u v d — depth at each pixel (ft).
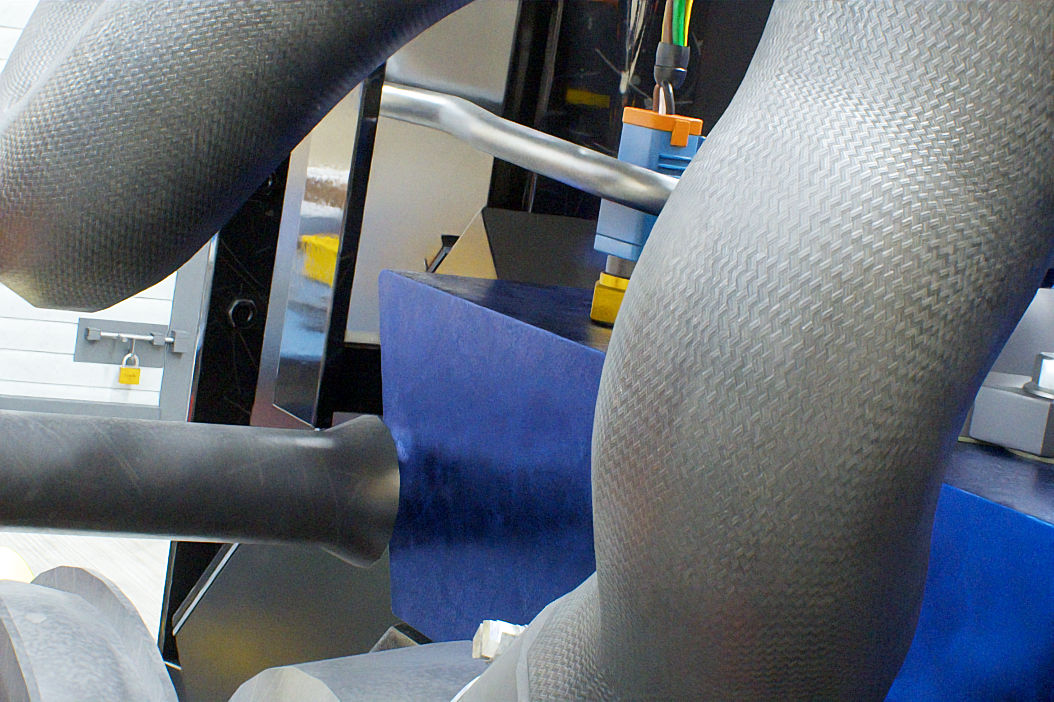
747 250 0.961
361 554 1.976
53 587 1.450
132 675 1.303
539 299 1.961
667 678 1.086
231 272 2.744
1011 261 0.980
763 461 0.966
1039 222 0.986
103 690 1.276
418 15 1.517
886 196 0.953
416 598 1.913
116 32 1.496
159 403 19.376
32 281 1.589
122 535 1.887
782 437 0.961
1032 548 1.276
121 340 18.925
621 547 1.040
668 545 1.008
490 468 1.821
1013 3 0.960
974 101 0.962
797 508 0.977
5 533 14.817
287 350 2.176
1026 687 1.270
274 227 2.759
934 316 0.957
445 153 2.275
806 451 0.964
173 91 1.477
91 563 14.440
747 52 2.294
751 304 0.959
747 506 0.977
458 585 1.852
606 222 1.871
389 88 2.163
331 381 2.114
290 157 2.602
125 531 1.879
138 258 1.553
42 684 1.268
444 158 2.276
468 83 2.245
